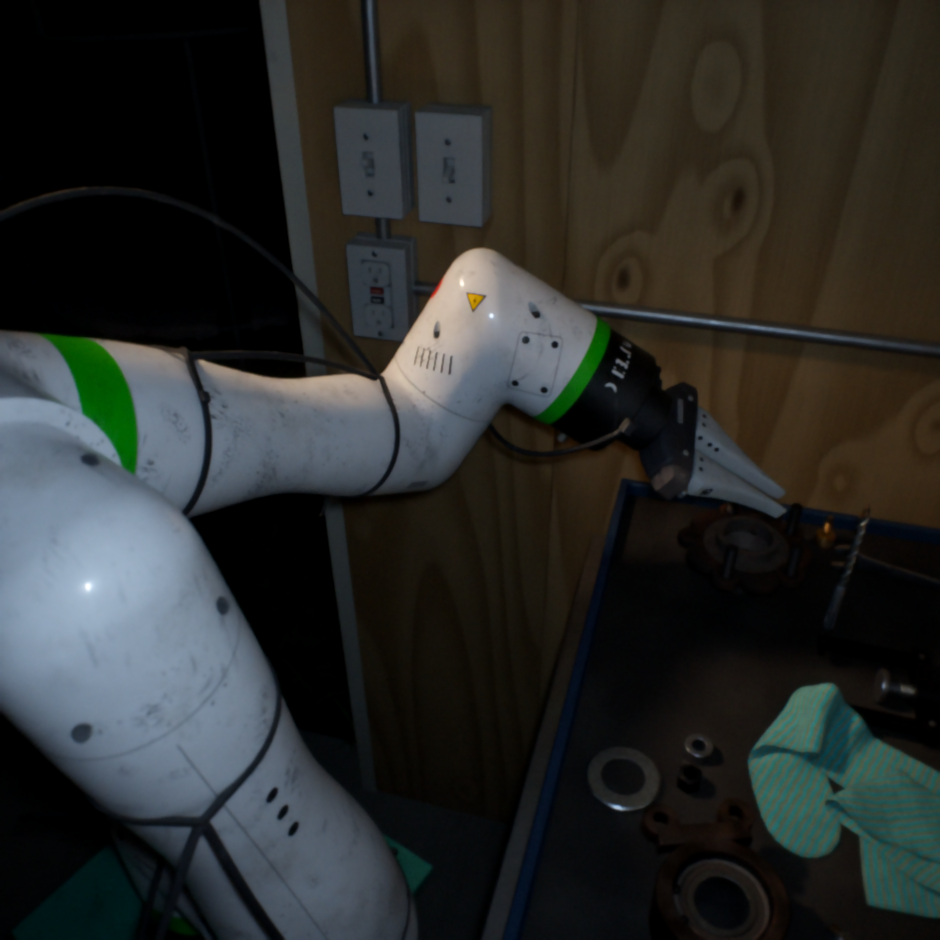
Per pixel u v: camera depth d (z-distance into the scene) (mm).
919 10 744
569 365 711
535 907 662
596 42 834
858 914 653
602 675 851
